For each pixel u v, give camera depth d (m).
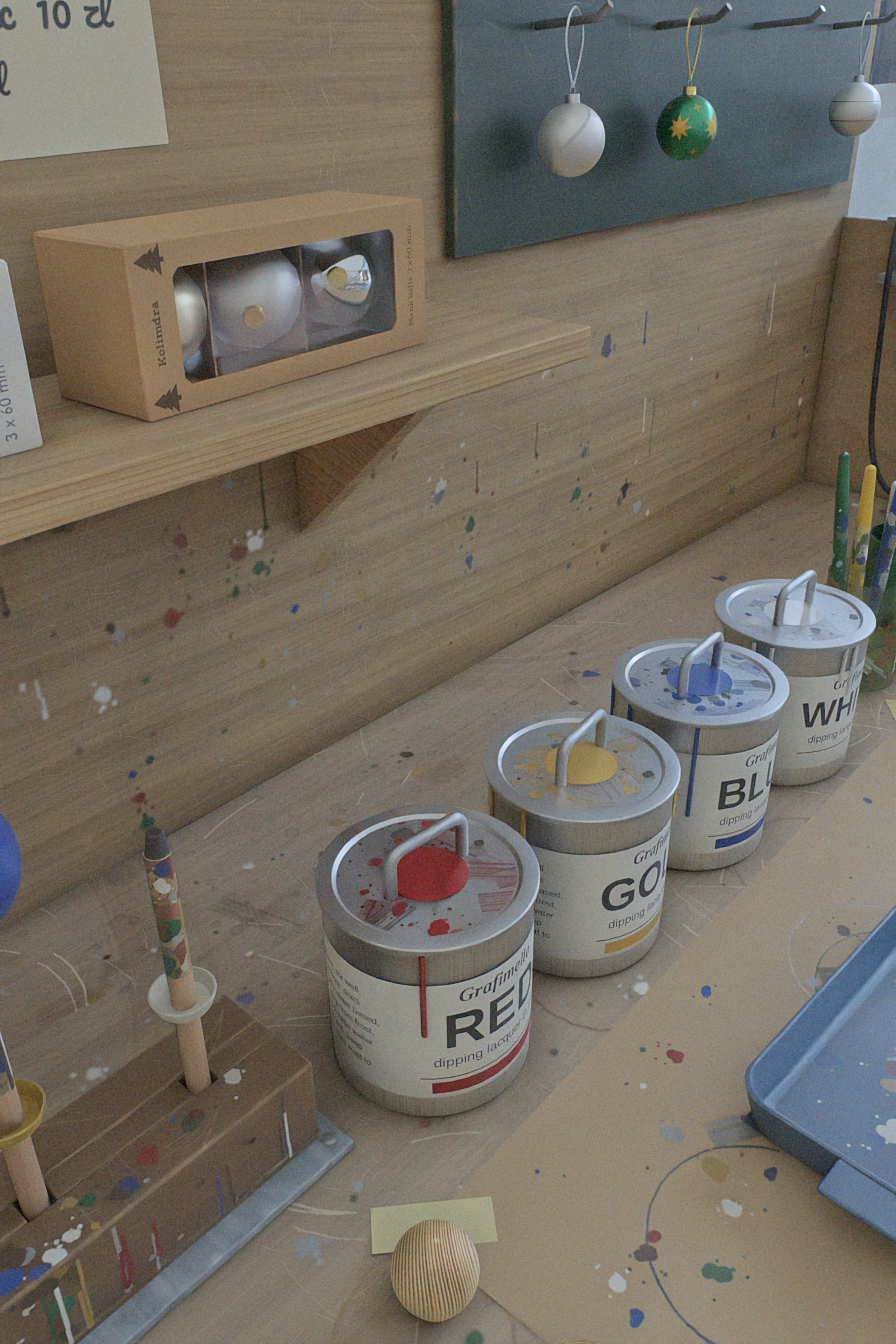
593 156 0.812
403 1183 0.559
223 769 0.832
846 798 0.837
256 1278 0.517
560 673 1.010
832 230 1.280
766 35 1.029
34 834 0.723
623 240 0.988
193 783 0.814
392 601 0.914
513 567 1.027
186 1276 0.512
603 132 0.812
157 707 0.765
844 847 0.786
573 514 1.072
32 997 0.672
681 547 1.258
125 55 0.600
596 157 0.816
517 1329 0.495
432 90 0.769
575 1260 0.522
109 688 0.730
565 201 0.894
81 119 0.594
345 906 0.559
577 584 1.119
